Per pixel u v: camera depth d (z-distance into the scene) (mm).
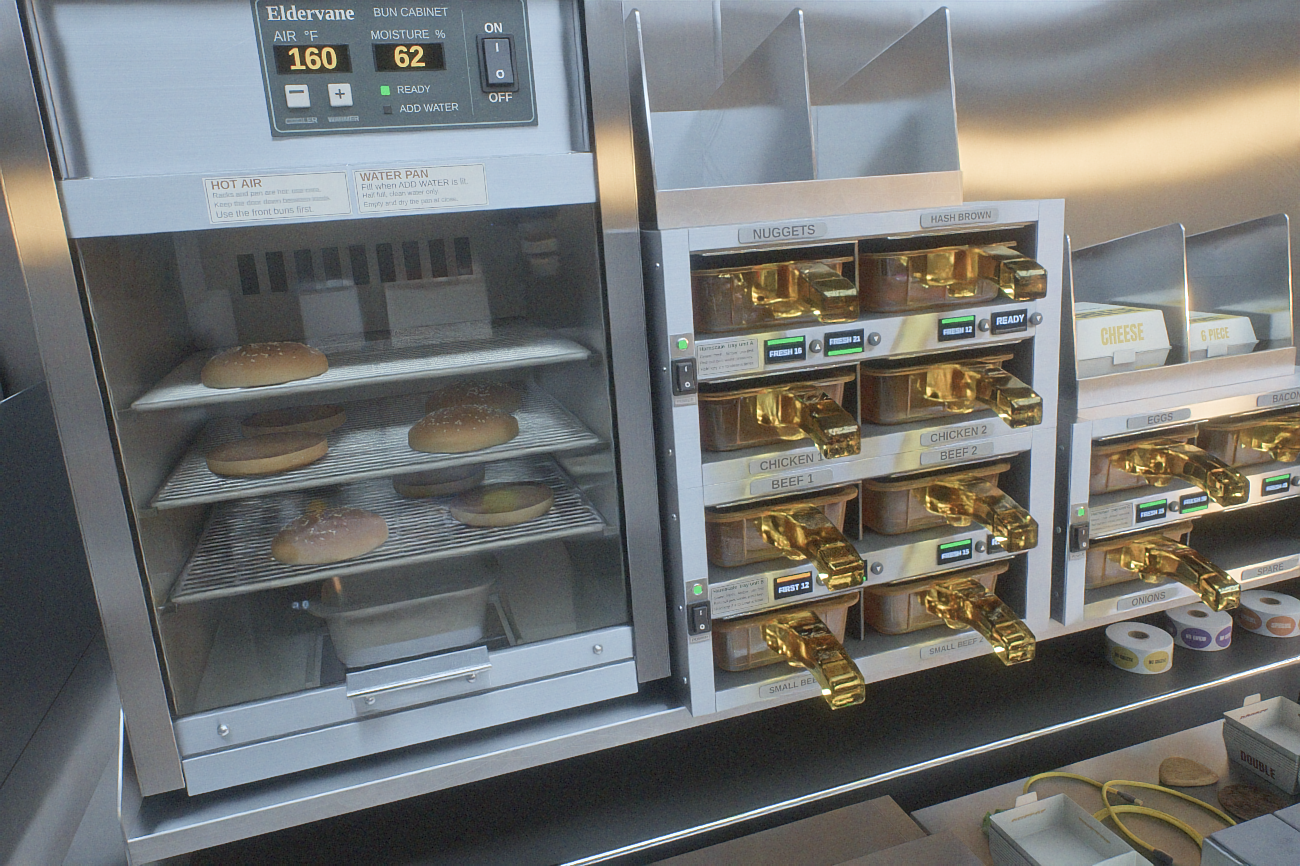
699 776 935
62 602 979
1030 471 870
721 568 818
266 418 915
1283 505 1062
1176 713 1729
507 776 957
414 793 761
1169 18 1406
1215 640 1102
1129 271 1023
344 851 860
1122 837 1402
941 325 803
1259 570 994
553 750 794
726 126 952
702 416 794
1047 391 856
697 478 761
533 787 936
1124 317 953
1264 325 1034
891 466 819
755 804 886
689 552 773
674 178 1024
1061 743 1650
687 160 1024
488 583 839
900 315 800
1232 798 1463
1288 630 1122
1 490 865
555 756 795
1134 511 921
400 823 895
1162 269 980
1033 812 1352
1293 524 1053
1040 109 1367
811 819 1424
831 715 1027
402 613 826
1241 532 1079
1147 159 1447
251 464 755
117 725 1099
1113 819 1435
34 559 920
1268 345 1033
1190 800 1470
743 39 1205
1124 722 1690
